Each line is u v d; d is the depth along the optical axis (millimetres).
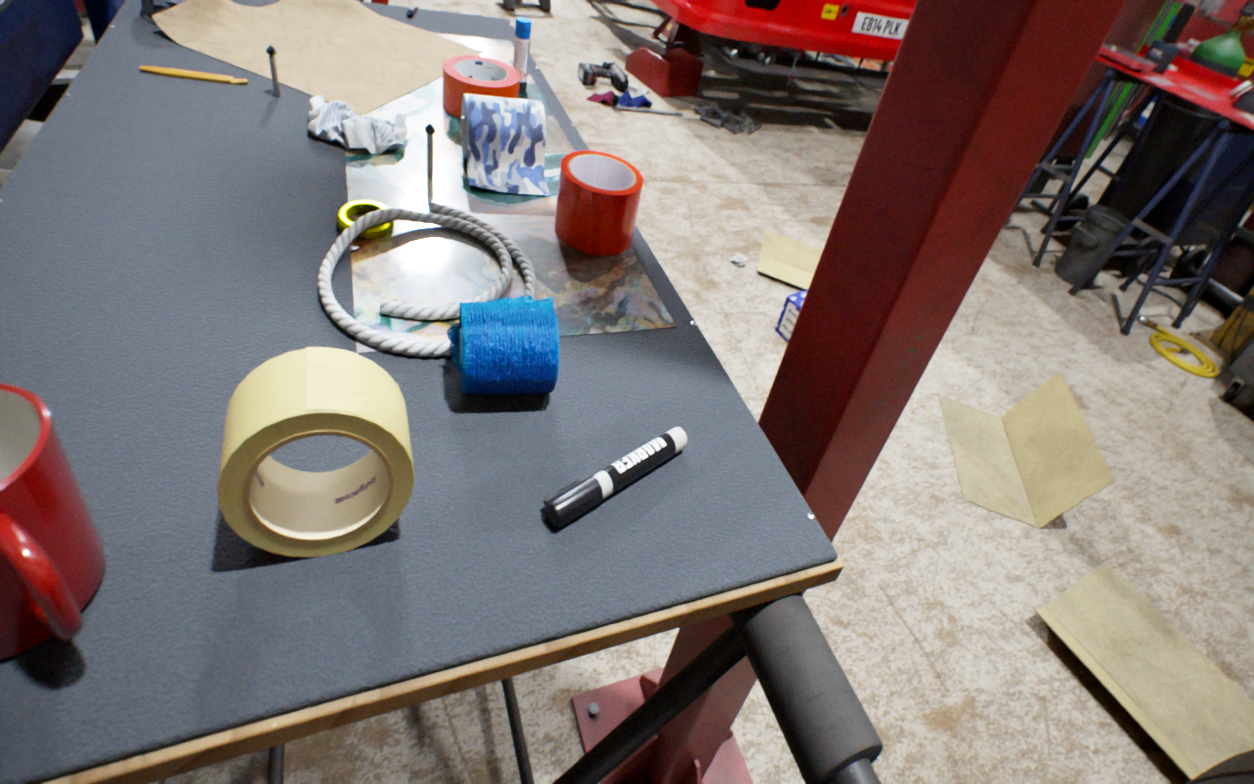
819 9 3456
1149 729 1371
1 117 824
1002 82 435
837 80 3635
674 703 524
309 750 1055
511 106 782
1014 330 2630
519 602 395
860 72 3936
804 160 3552
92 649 328
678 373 589
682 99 3871
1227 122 2417
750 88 4342
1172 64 2941
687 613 423
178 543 377
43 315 481
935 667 1414
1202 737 1424
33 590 273
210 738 316
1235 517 2031
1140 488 2037
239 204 637
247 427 326
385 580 387
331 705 337
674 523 464
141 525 380
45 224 555
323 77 898
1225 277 3222
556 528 440
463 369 474
